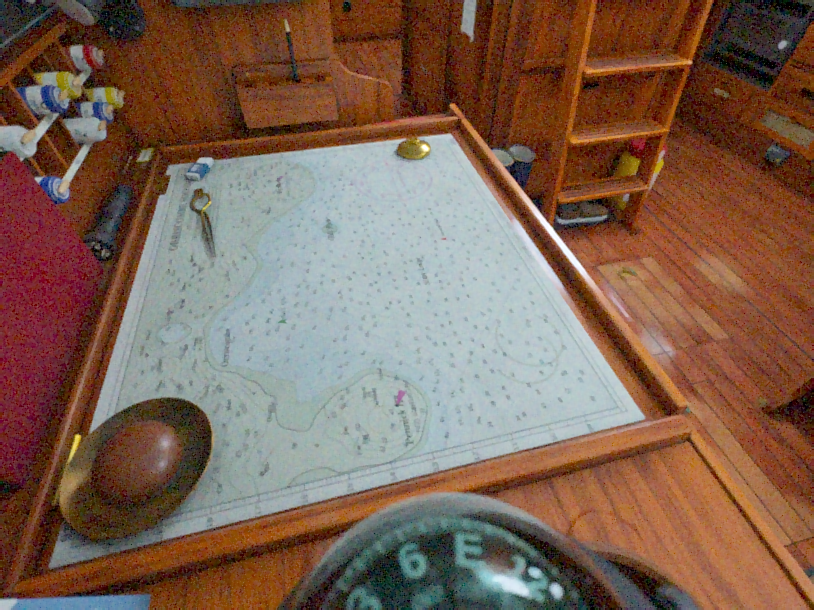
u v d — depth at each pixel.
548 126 1.896
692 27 1.529
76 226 0.512
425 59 2.608
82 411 0.376
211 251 0.523
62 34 0.574
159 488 0.316
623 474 0.341
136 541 0.306
